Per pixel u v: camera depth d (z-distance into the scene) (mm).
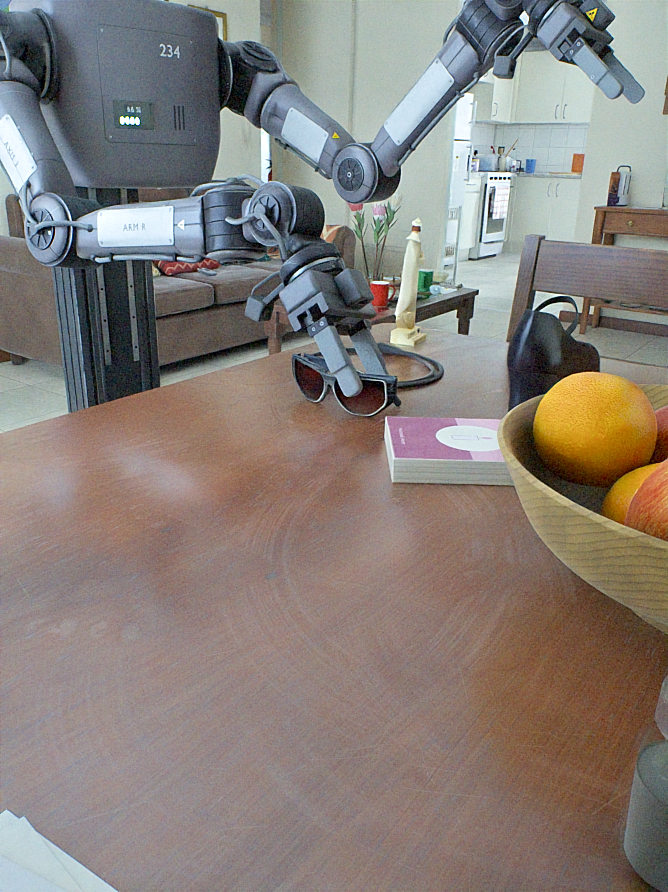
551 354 710
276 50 5659
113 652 387
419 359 956
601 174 4581
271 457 644
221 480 595
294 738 333
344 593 445
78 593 437
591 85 7775
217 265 3931
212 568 468
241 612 424
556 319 711
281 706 352
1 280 3388
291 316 738
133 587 445
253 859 275
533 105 8183
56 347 3278
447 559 486
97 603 428
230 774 312
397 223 5532
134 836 283
